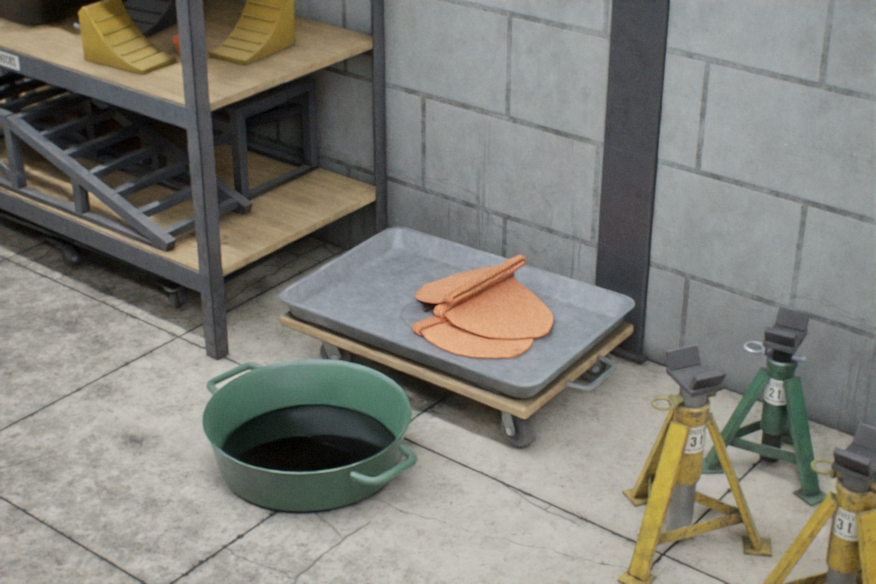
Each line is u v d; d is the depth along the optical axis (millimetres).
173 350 3066
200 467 2687
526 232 3107
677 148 2785
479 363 2761
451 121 3122
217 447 2559
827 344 2738
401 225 3338
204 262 2928
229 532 2515
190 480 2651
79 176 3116
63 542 2489
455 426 2810
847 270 2652
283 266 3411
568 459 2712
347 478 2527
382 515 2558
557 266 3088
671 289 2921
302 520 2545
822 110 2563
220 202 3221
